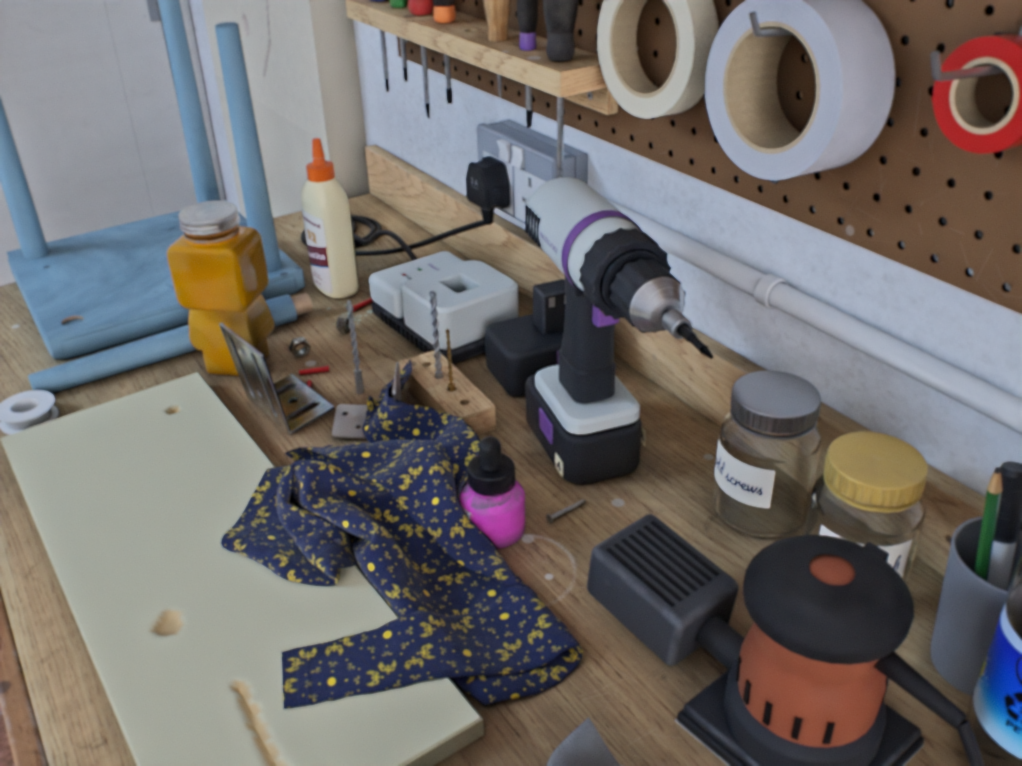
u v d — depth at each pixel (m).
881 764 0.542
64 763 0.576
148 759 0.556
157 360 0.976
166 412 0.873
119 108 1.926
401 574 0.666
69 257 1.145
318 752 0.558
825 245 0.715
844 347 0.730
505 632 0.650
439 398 0.863
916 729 0.561
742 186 0.733
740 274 0.772
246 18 1.488
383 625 0.637
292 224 1.284
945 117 0.538
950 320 0.642
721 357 0.826
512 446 0.841
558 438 0.782
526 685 0.612
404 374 0.902
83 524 0.739
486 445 0.699
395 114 1.270
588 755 0.483
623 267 0.653
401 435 0.836
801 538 0.534
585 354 0.755
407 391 0.922
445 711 0.581
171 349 0.977
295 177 1.509
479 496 0.711
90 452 0.820
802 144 0.593
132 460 0.808
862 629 0.482
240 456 0.809
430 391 0.873
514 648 0.638
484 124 1.009
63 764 0.575
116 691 0.600
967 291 0.595
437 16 0.951
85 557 0.706
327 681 0.600
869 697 0.516
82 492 0.773
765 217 0.758
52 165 1.903
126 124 1.947
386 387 0.913
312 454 0.815
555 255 0.715
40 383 0.920
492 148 0.999
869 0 0.589
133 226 1.222
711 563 0.628
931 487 0.674
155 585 0.680
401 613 0.643
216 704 0.589
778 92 0.674
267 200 1.057
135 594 0.672
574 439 0.767
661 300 0.618
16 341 1.029
